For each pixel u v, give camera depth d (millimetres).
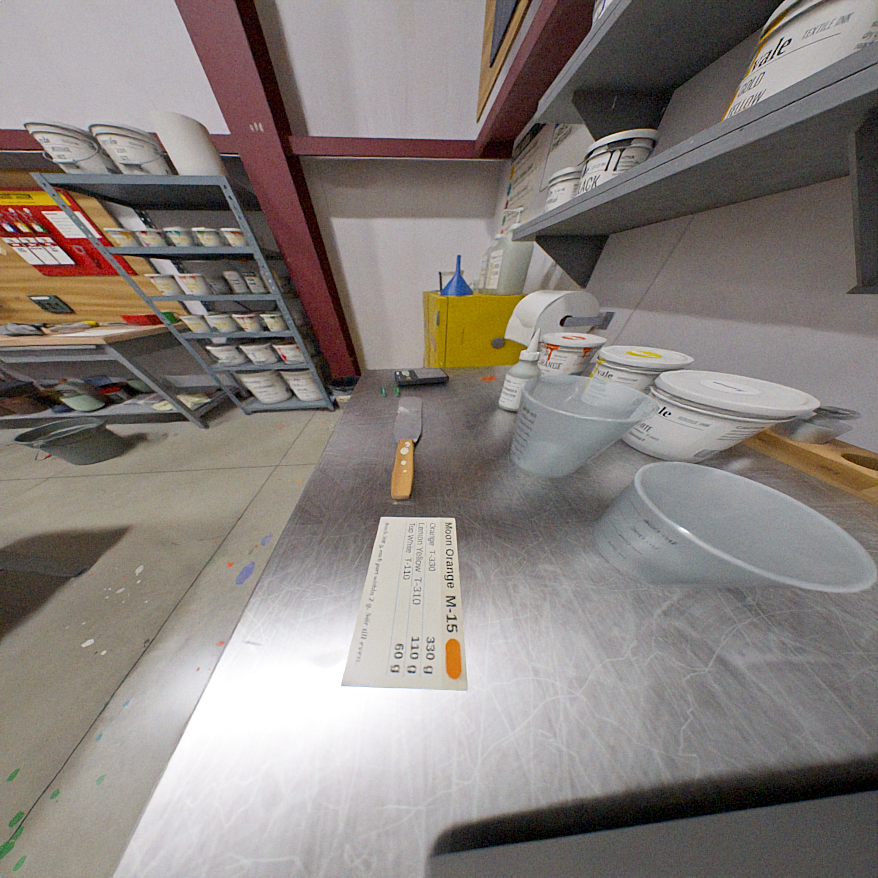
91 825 472
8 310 1576
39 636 730
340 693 133
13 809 488
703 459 291
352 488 266
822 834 84
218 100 915
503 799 105
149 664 673
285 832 99
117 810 486
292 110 1088
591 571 187
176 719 587
